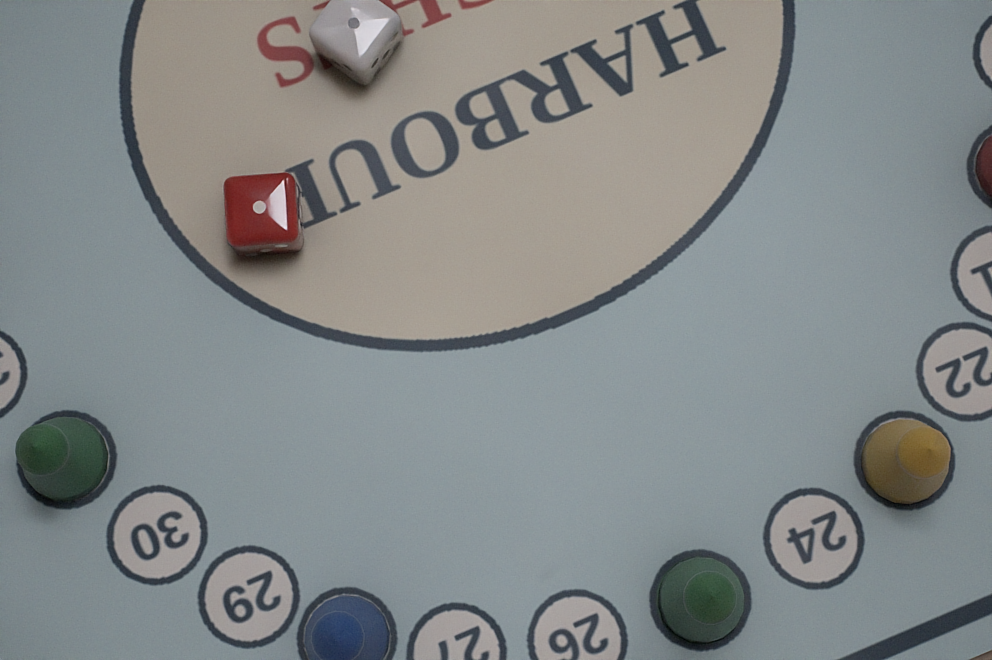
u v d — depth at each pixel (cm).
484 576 45.3
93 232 46.5
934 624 45.0
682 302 46.1
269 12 47.2
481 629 45.1
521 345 46.0
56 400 46.0
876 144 46.6
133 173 46.7
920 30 46.9
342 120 46.8
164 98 47.0
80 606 45.3
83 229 46.6
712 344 46.0
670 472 45.6
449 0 47.2
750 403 45.8
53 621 45.3
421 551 45.4
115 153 46.8
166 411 45.9
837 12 47.0
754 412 45.7
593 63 47.0
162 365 46.1
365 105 46.9
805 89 46.8
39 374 46.1
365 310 46.2
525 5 47.2
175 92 47.0
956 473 45.5
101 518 45.6
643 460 45.6
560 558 45.3
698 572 43.9
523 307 46.1
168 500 45.6
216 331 46.2
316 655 44.0
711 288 46.1
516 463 45.6
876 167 46.5
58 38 47.2
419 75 47.0
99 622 45.3
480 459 45.7
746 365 45.9
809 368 45.9
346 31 45.5
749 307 46.1
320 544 45.4
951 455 45.5
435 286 46.2
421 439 45.7
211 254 46.4
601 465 45.6
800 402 45.7
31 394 46.0
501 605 45.2
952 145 46.5
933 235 46.3
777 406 45.7
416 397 45.9
